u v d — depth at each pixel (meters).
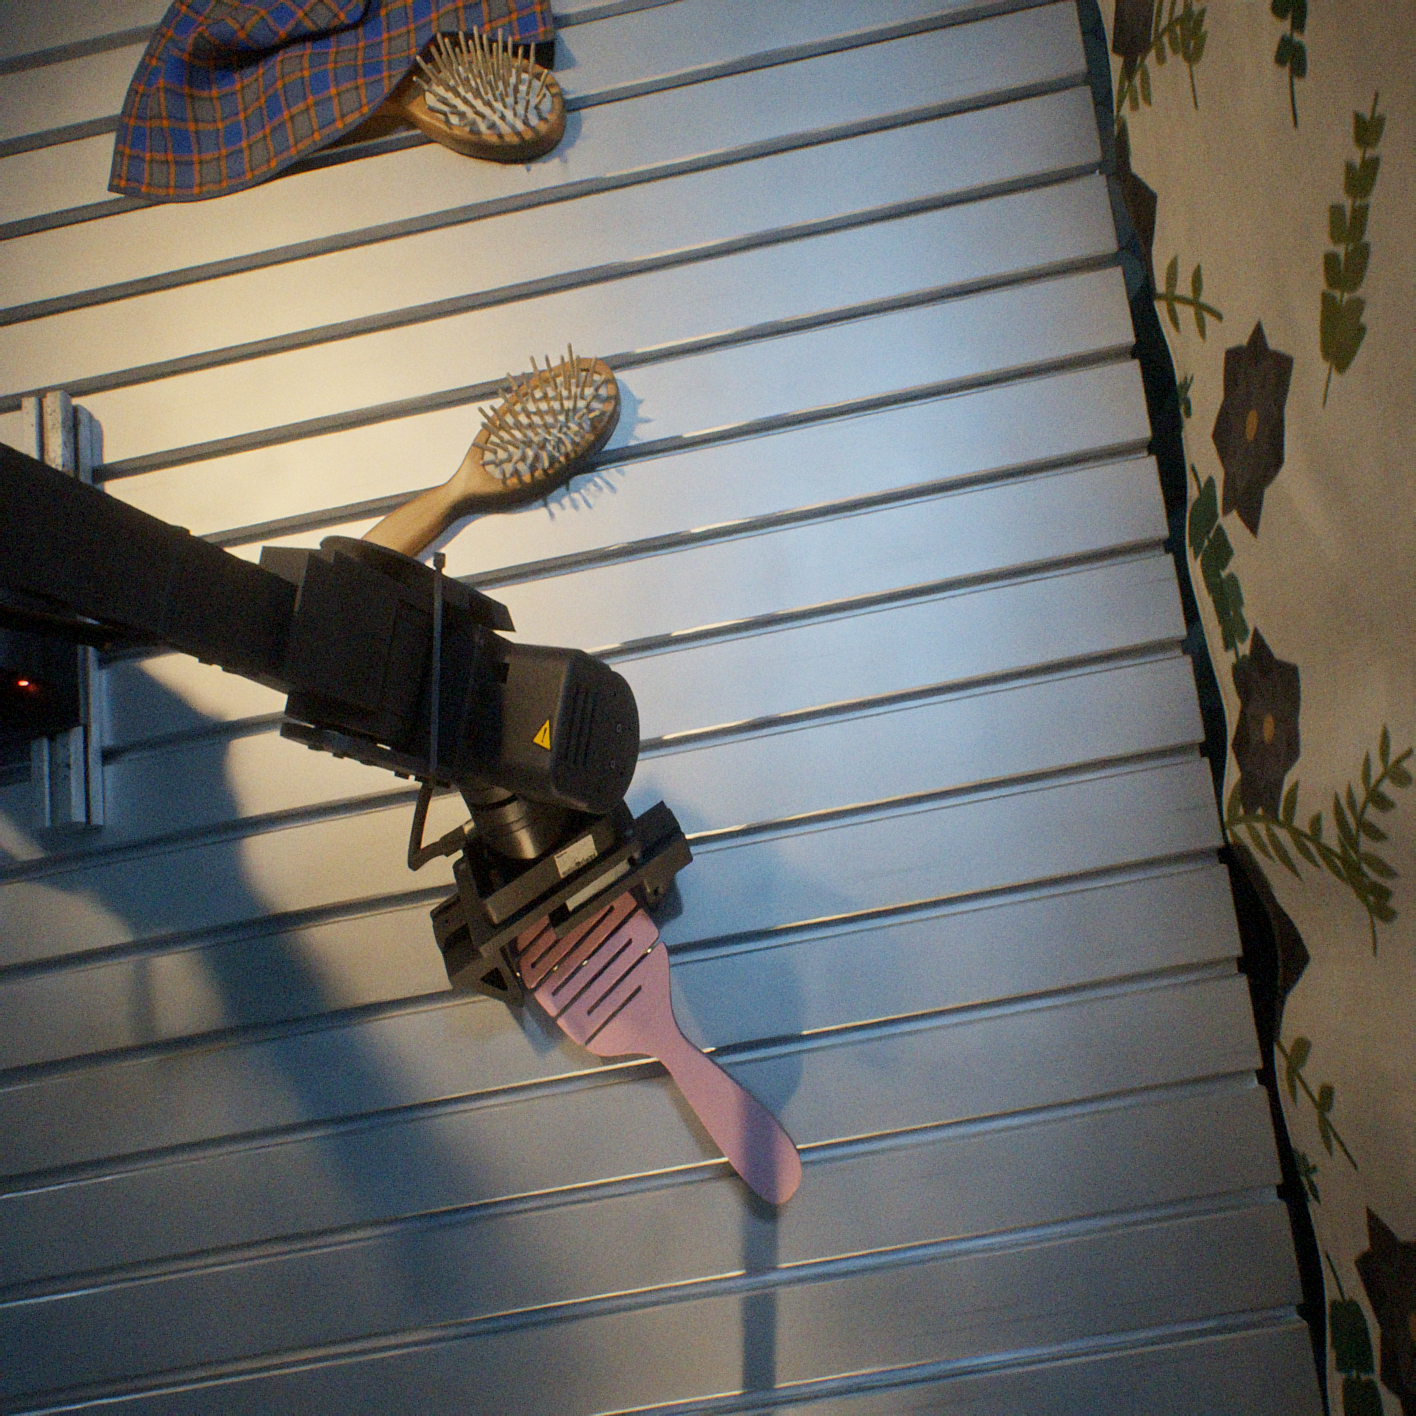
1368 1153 0.522
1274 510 0.541
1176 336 0.653
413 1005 0.664
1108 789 0.636
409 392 0.703
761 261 0.695
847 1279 0.613
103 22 0.756
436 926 0.607
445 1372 0.624
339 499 0.697
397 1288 0.632
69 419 0.693
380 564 0.477
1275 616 0.558
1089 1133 0.613
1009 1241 0.620
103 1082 0.661
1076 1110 0.627
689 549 0.675
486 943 0.557
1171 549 0.807
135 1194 0.651
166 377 0.731
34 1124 0.661
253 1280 0.639
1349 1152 0.540
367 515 0.707
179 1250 0.645
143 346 0.722
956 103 0.702
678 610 0.670
